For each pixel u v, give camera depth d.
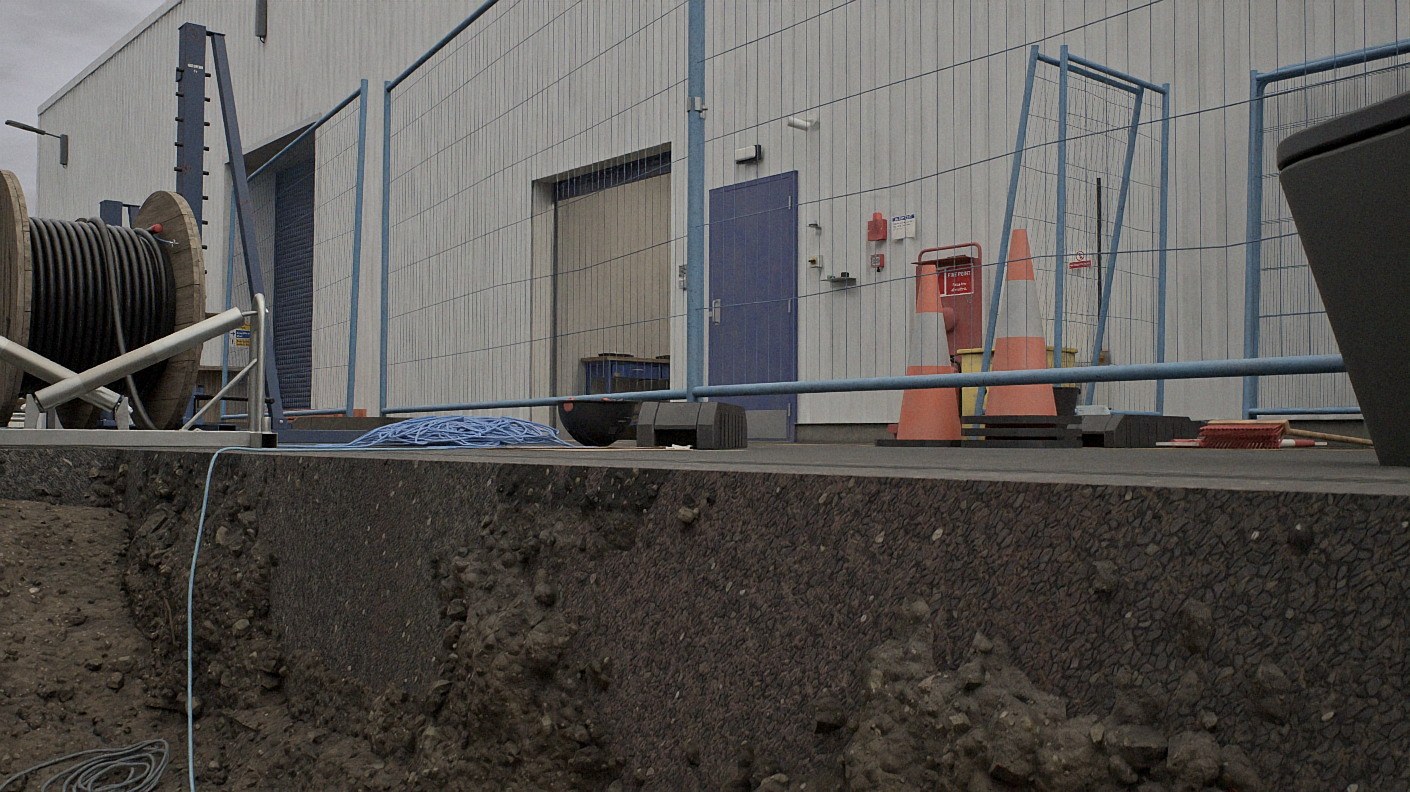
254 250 5.610
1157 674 0.891
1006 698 0.970
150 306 5.093
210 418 13.756
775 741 1.188
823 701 1.129
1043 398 4.604
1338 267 1.708
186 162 5.599
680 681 1.298
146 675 2.278
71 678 2.275
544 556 1.501
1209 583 0.864
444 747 1.553
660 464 1.539
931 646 1.047
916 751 1.027
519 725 1.459
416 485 1.754
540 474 1.511
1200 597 0.868
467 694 1.550
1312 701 0.808
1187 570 0.876
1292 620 0.820
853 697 1.113
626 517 1.368
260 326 3.170
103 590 2.523
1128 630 0.910
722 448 3.543
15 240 4.660
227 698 2.133
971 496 1.021
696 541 1.285
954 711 1.004
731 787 1.198
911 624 1.060
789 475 1.184
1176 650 0.881
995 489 1.003
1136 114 6.670
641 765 1.345
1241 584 0.846
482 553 1.608
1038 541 0.970
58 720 2.192
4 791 1.992
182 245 5.159
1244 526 0.846
